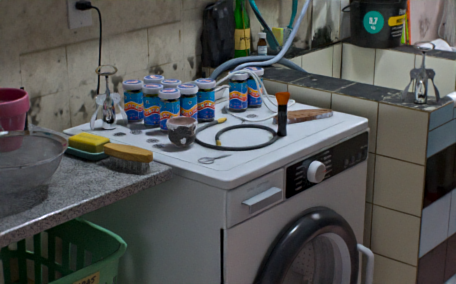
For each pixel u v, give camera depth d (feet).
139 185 5.918
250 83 7.784
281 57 8.952
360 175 7.659
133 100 7.352
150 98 7.213
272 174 6.563
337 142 7.226
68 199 5.574
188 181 6.417
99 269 6.129
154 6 8.215
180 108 7.247
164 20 8.359
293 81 8.279
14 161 5.956
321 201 7.232
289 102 8.062
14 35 7.042
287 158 6.679
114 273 6.308
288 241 6.775
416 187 7.600
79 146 6.352
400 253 7.892
